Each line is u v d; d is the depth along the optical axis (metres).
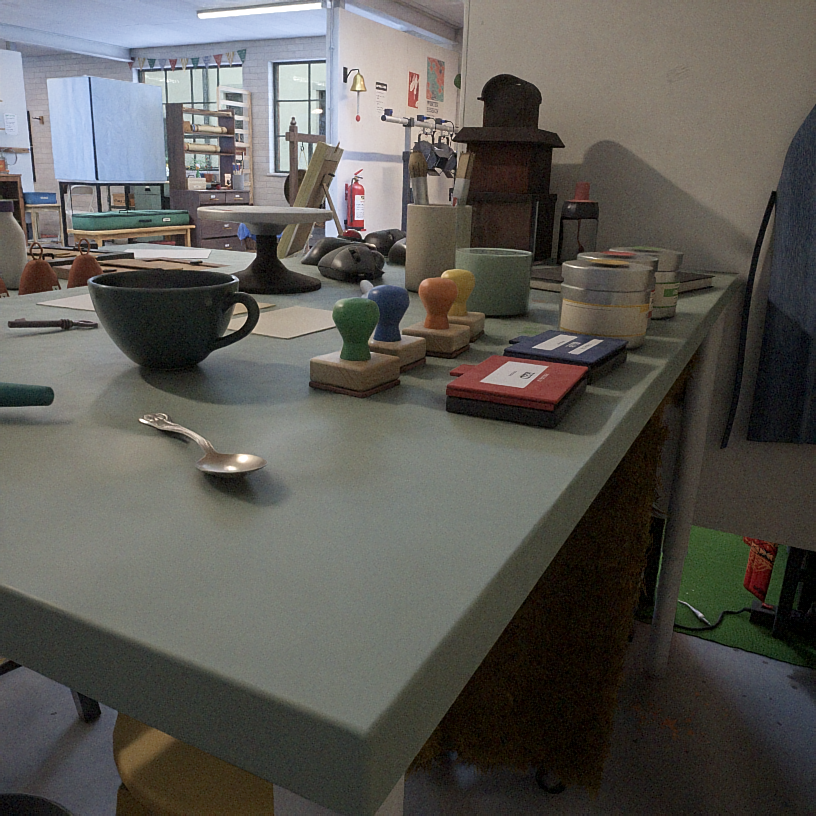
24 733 1.405
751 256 1.415
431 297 0.664
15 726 1.422
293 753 0.232
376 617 0.273
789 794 1.320
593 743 1.161
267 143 9.338
